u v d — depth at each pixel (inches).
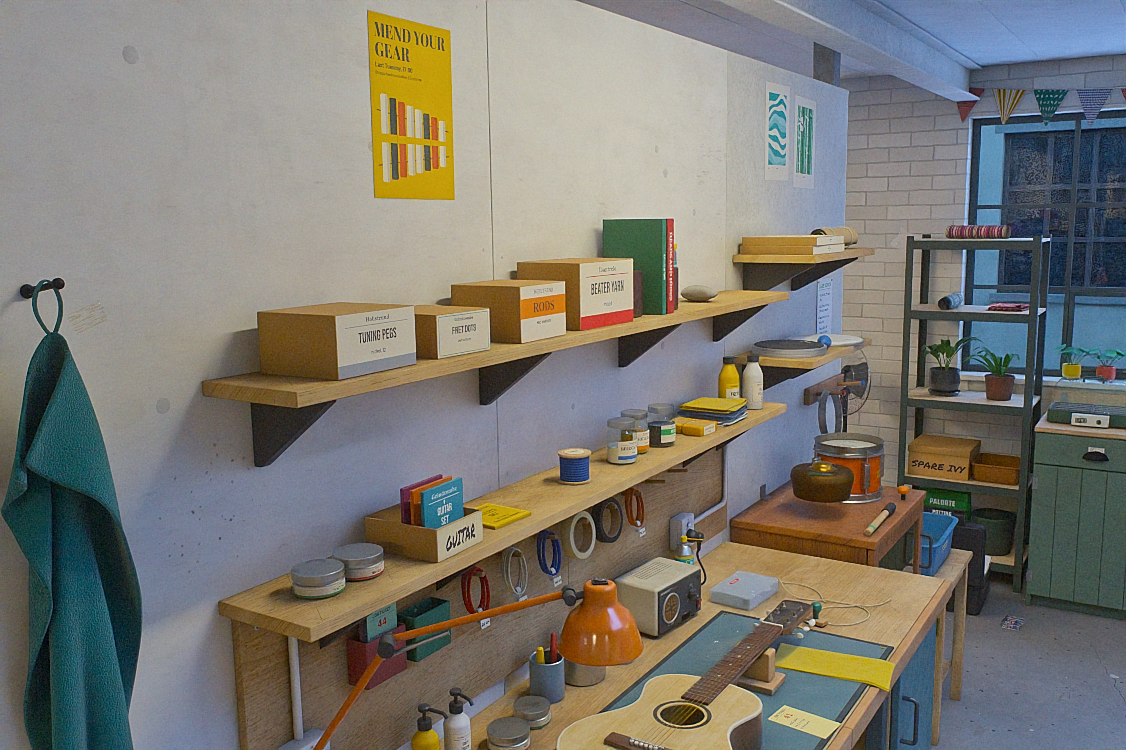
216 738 56.87
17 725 46.91
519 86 77.13
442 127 69.70
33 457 43.19
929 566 129.69
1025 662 160.77
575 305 74.82
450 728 69.70
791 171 128.93
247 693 57.54
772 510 122.40
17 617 46.53
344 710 57.28
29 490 44.76
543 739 74.07
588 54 85.26
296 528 60.88
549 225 82.07
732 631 92.27
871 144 207.18
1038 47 171.92
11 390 45.53
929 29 153.38
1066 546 178.10
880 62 143.72
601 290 76.88
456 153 71.25
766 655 80.41
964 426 205.17
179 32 51.56
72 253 47.53
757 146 118.63
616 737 66.75
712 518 113.21
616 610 57.25
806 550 114.76
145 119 50.27
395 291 66.87
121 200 49.48
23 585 46.67
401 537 62.86
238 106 55.02
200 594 55.21
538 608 83.40
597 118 87.27
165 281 51.92
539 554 80.52
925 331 205.38
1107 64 182.62
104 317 49.16
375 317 55.61
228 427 56.01
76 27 46.90
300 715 60.41
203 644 55.63
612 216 90.71
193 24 52.23
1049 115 188.50
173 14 51.19
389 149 65.35
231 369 55.90
